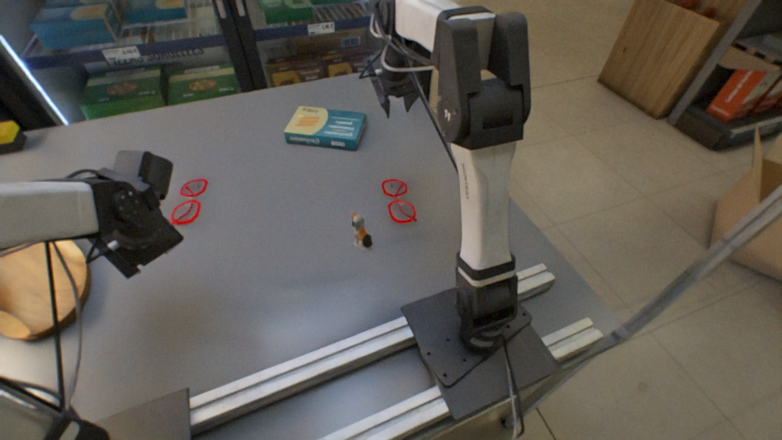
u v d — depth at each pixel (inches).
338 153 39.16
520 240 31.56
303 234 31.57
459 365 22.10
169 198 34.18
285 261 29.64
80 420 14.97
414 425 20.44
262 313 26.54
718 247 18.38
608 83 107.56
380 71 27.21
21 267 28.37
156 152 38.71
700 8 100.42
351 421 21.94
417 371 23.98
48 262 15.55
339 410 22.33
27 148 38.76
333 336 25.47
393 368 24.08
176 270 28.87
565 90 106.76
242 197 34.45
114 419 20.16
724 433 47.52
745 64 77.91
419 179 36.61
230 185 35.52
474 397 21.27
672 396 50.46
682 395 50.57
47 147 38.93
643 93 98.46
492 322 21.15
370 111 44.80
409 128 42.52
